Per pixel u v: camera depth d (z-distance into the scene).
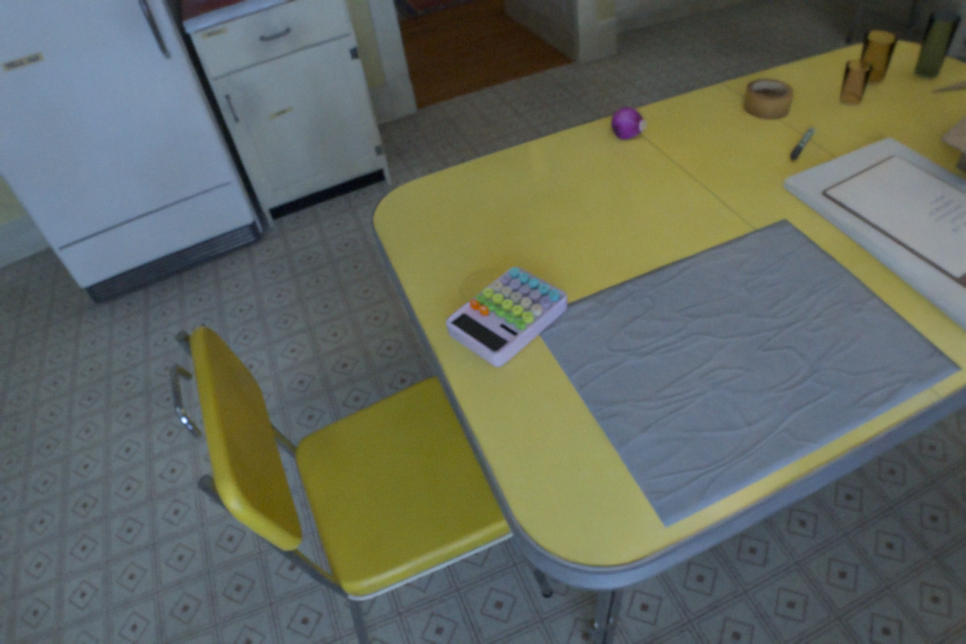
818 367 0.873
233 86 2.157
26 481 1.898
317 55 2.199
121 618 1.547
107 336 2.323
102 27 1.785
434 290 1.093
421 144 2.915
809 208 1.108
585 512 0.782
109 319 2.392
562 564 0.744
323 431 1.309
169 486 1.817
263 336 2.194
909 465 1.529
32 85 1.807
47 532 1.756
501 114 3.005
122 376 2.162
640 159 1.276
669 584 1.436
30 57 1.754
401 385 1.959
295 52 2.163
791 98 1.298
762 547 1.458
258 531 0.835
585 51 3.246
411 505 1.167
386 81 2.973
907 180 1.088
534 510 0.794
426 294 1.089
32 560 1.696
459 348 0.996
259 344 2.170
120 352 2.250
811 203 1.100
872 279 0.971
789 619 1.334
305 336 2.164
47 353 2.312
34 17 1.691
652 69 3.140
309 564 0.995
